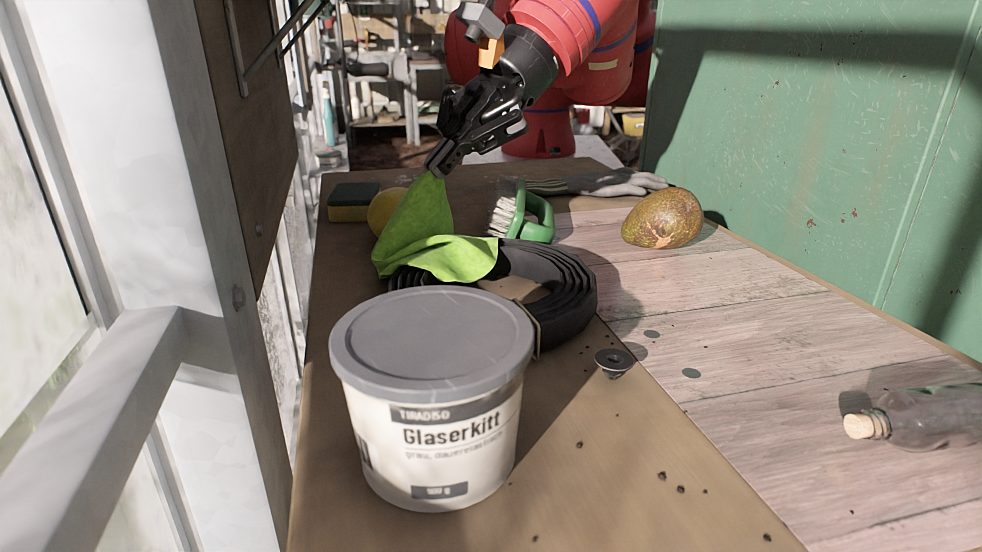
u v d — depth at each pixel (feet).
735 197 2.715
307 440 1.190
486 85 1.890
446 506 1.009
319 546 0.949
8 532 0.645
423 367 0.924
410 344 0.990
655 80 3.294
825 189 2.192
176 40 1.069
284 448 1.750
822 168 2.195
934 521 0.988
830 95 2.122
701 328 1.612
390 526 0.986
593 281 1.665
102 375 0.933
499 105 1.803
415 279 1.703
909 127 1.837
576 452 1.155
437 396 0.861
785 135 2.362
